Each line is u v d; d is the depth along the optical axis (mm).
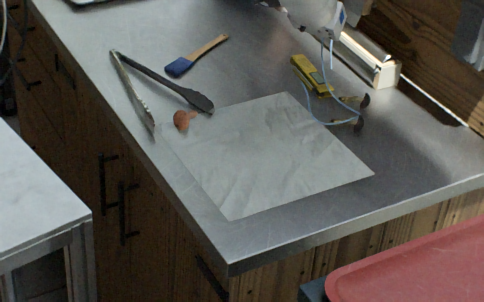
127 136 1517
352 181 1420
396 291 1209
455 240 1299
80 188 2014
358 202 1376
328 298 1170
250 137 1508
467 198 1513
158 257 1593
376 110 1609
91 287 1461
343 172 1439
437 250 1280
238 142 1493
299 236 1298
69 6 1884
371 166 1460
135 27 1823
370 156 1484
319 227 1319
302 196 1378
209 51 1757
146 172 1523
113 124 1629
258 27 1859
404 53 1697
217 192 1373
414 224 1473
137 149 1484
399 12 1678
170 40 1785
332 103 1620
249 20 1884
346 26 1744
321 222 1329
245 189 1384
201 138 1496
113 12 1874
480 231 1321
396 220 1435
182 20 1863
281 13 1922
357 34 1716
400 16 1678
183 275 1487
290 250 1300
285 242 1285
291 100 1618
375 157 1482
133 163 1579
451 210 1509
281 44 1801
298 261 1356
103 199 1697
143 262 1694
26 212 1345
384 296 1199
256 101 1608
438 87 1630
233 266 1249
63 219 1336
